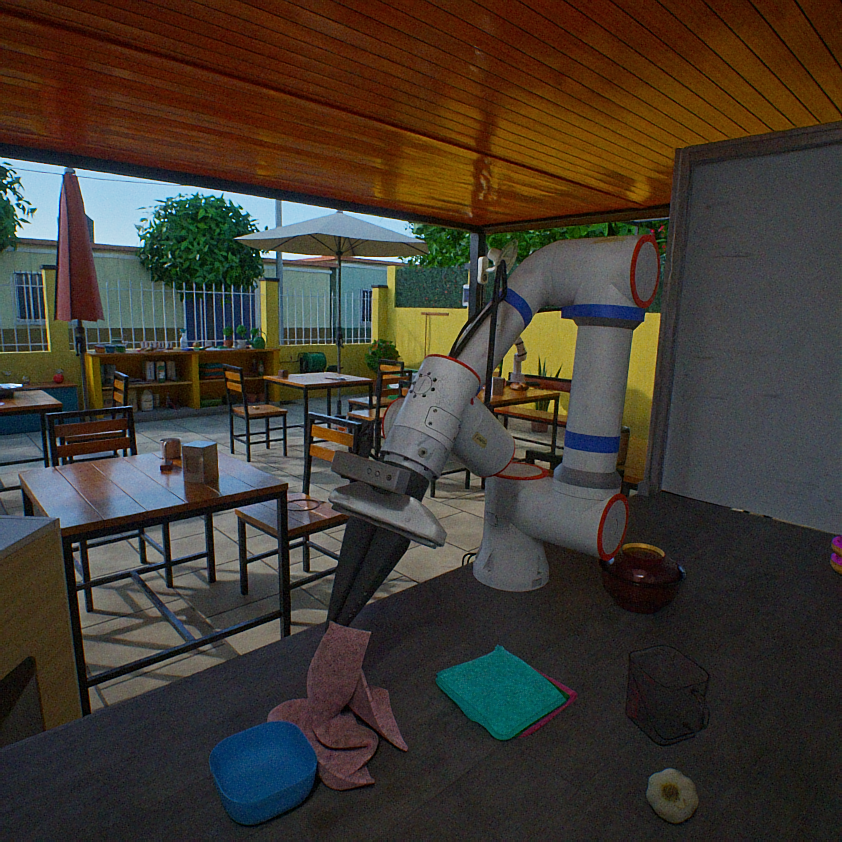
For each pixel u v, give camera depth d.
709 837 0.544
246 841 0.529
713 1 1.512
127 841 0.522
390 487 0.593
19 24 1.688
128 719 0.685
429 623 0.929
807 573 1.142
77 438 4.106
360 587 0.630
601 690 0.769
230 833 0.537
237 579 2.955
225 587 2.865
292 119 2.615
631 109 2.358
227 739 0.601
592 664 0.827
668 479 1.678
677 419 1.636
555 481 0.981
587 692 0.764
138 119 2.634
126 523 1.847
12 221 13.621
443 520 3.896
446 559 3.277
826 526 1.379
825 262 1.325
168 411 7.092
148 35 1.799
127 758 0.624
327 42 1.841
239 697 0.734
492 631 0.910
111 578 2.563
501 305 0.942
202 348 7.312
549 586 1.068
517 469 1.081
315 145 3.029
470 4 1.586
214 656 2.287
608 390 0.925
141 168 3.519
